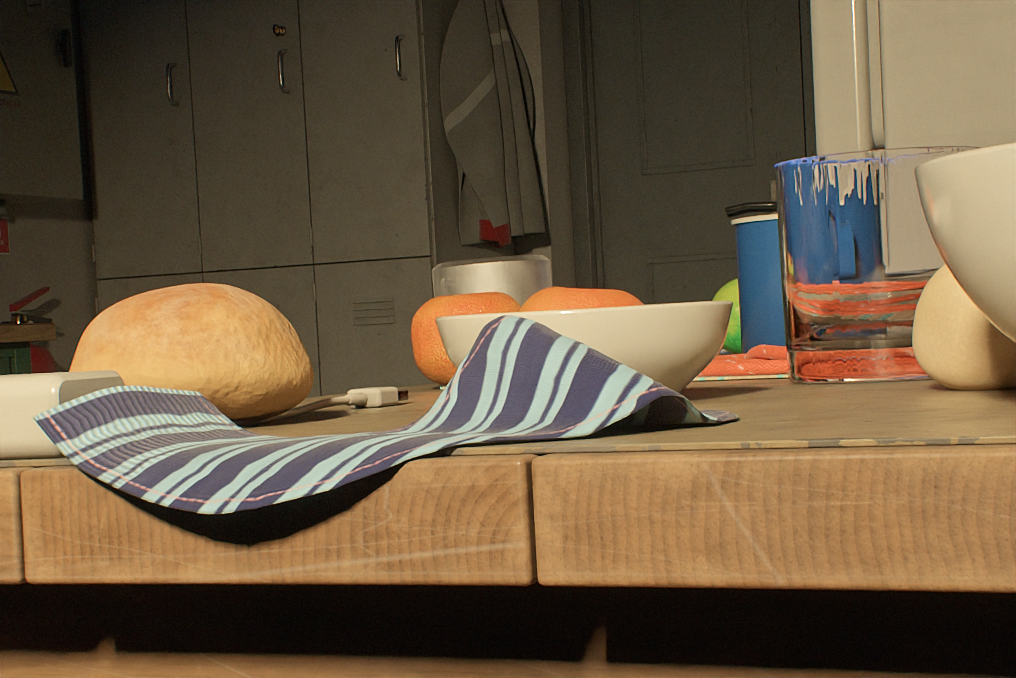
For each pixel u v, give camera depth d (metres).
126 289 4.304
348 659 0.537
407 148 3.995
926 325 0.643
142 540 0.502
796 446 0.437
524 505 0.456
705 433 0.479
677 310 0.639
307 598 0.541
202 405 0.549
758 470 0.431
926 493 0.415
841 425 0.483
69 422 0.517
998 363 0.621
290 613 0.544
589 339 0.631
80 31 4.330
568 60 4.472
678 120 4.417
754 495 0.431
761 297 1.110
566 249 4.444
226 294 0.640
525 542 0.456
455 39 4.064
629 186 4.473
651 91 4.442
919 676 0.469
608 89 4.487
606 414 0.484
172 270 4.251
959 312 0.628
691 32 4.397
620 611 0.502
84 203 4.336
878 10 1.693
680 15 4.407
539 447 0.464
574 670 0.508
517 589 0.514
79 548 0.510
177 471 0.490
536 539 0.455
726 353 1.393
